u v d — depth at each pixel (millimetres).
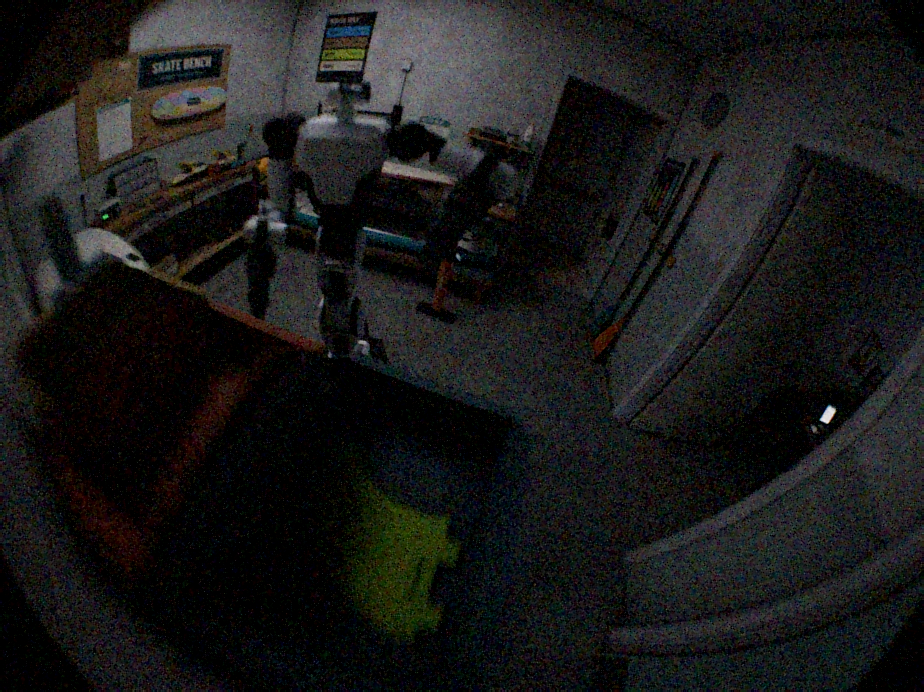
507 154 2401
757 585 439
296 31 1672
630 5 1114
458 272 2373
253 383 149
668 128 1879
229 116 1669
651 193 2241
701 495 1576
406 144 730
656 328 1793
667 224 1905
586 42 1595
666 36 1322
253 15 1112
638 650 644
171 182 1314
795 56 422
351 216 902
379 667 104
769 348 1277
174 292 193
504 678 682
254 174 1961
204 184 1442
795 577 317
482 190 548
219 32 954
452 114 2238
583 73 1782
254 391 151
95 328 155
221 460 122
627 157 3075
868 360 1119
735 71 972
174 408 184
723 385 1530
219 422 120
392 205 2904
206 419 193
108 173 757
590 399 2075
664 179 2024
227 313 233
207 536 85
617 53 1589
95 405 95
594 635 863
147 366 155
